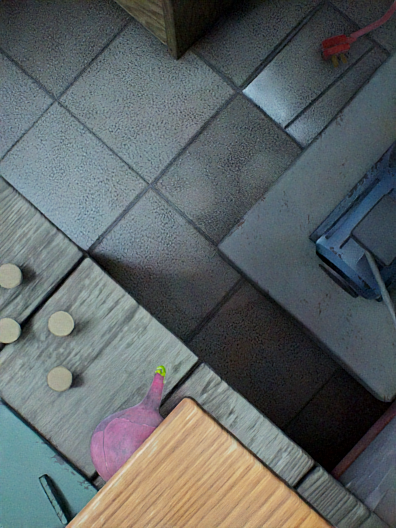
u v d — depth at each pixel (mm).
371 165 1891
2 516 1100
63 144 1994
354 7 2005
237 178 1991
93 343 1120
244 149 1993
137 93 1998
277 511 676
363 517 1112
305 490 1113
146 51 2001
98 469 1063
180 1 1678
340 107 1996
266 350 1978
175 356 1119
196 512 676
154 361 1119
